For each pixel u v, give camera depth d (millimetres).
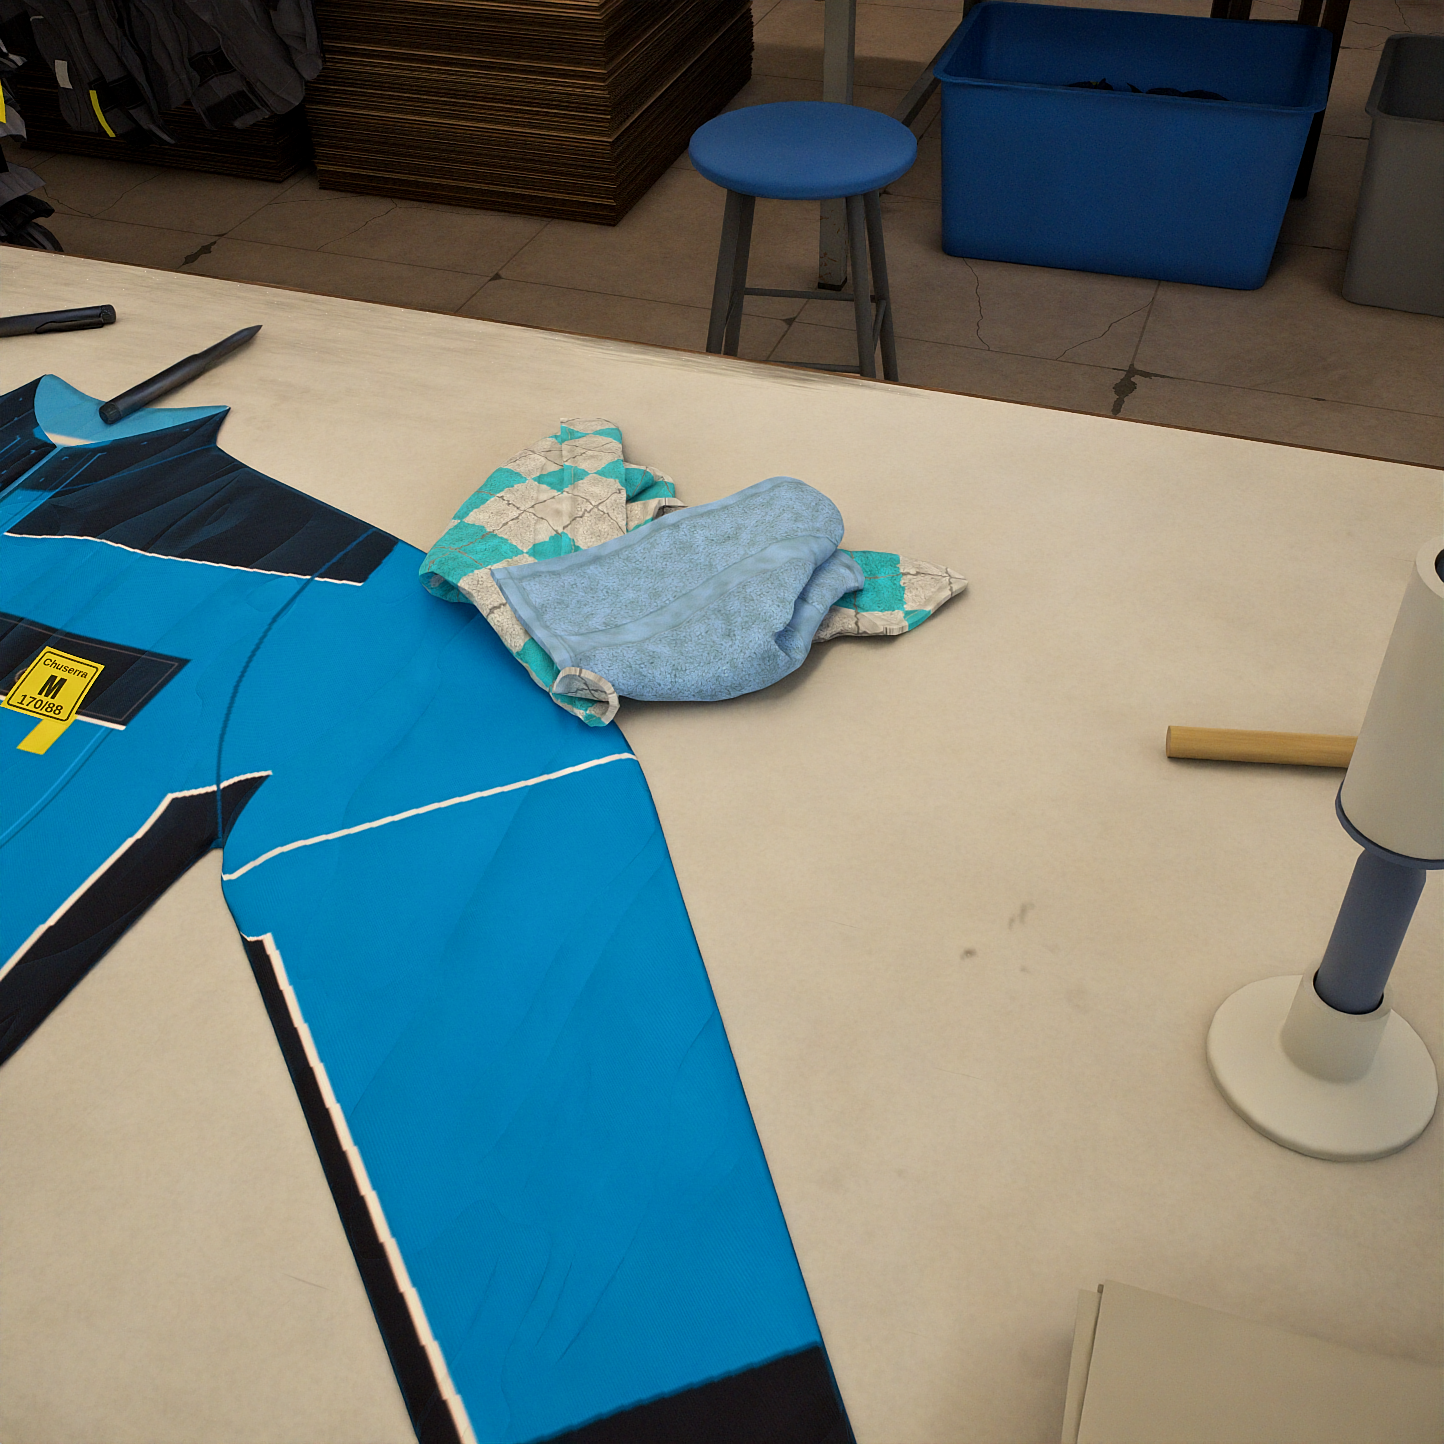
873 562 904
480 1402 548
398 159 3023
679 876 739
